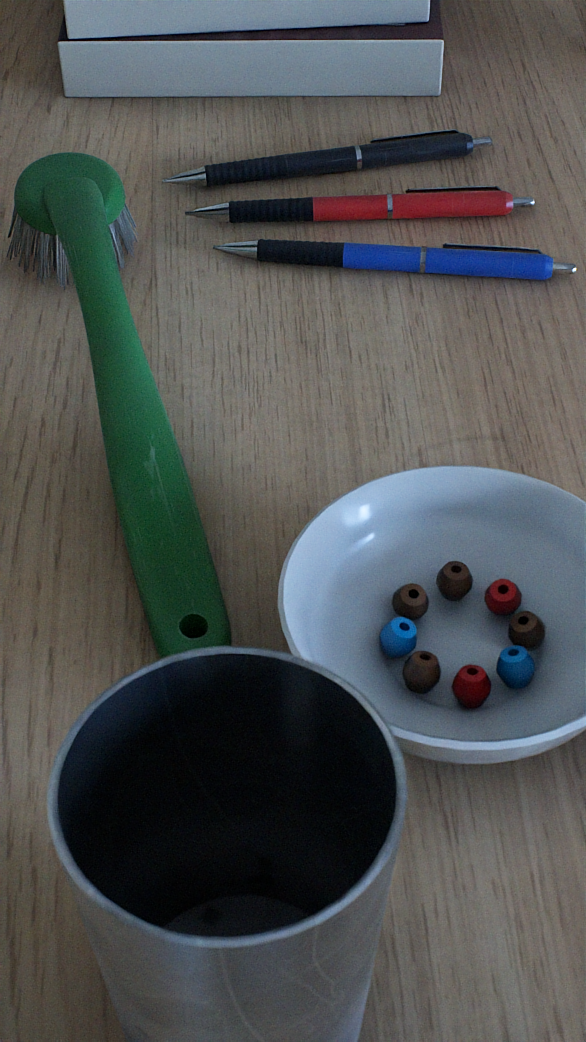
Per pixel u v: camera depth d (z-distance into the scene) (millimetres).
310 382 569
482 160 669
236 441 547
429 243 628
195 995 320
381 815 347
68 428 553
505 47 735
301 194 653
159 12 682
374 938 342
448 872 426
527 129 685
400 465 538
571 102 700
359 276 613
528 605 482
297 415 557
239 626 488
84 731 340
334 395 564
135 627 488
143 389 527
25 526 520
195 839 393
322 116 695
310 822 383
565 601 480
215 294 606
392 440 547
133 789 367
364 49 688
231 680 358
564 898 420
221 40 687
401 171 664
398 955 409
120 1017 364
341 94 704
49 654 481
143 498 500
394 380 569
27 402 563
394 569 491
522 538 494
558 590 483
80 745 340
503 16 756
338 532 484
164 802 378
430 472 492
